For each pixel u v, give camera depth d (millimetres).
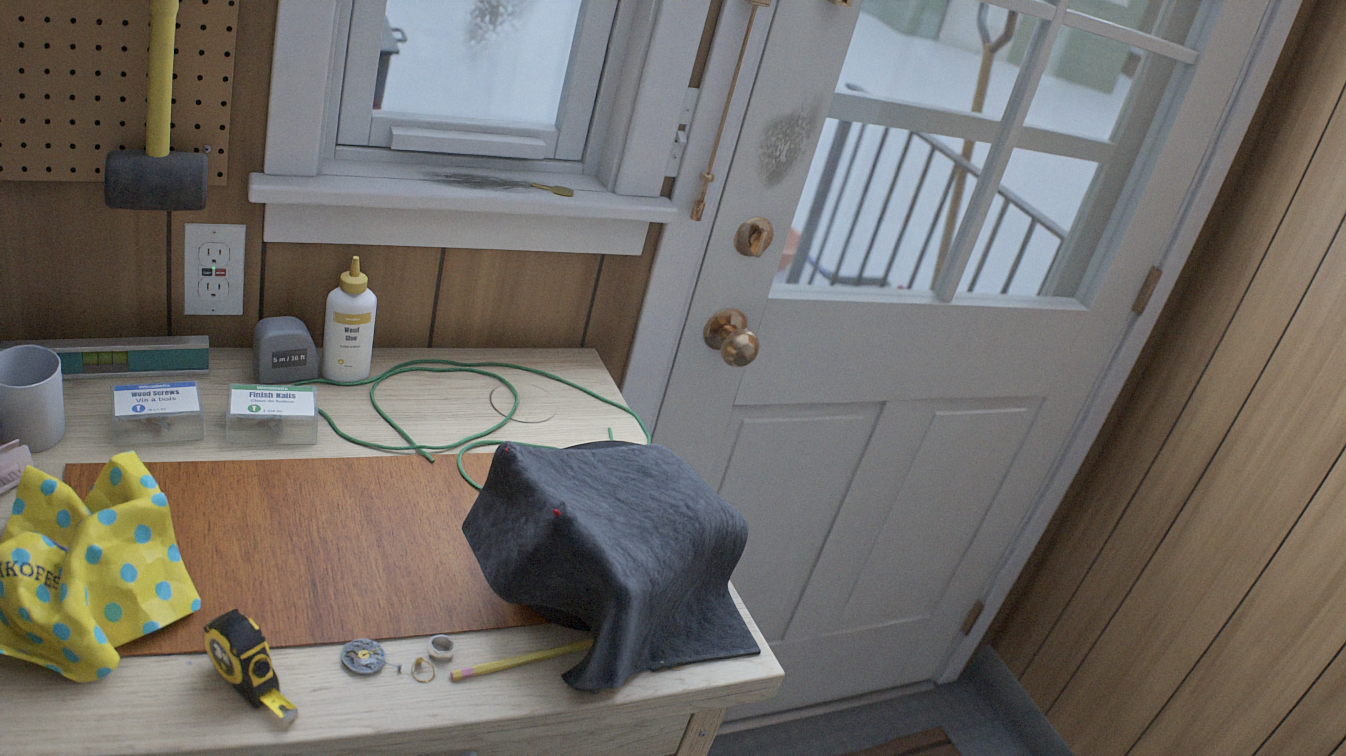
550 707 794
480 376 1178
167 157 882
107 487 774
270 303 1086
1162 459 1790
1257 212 1596
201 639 747
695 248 1258
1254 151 1595
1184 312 1745
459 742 770
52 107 852
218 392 1022
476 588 883
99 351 1022
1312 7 1464
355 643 790
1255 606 1591
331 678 758
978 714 2143
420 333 1186
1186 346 1742
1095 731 1910
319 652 777
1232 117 1521
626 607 757
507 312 1217
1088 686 1935
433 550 909
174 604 745
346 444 1009
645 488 886
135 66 867
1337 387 1461
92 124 878
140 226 975
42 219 925
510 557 810
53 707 650
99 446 900
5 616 676
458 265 1155
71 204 930
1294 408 1535
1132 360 1778
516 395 1154
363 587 847
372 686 763
